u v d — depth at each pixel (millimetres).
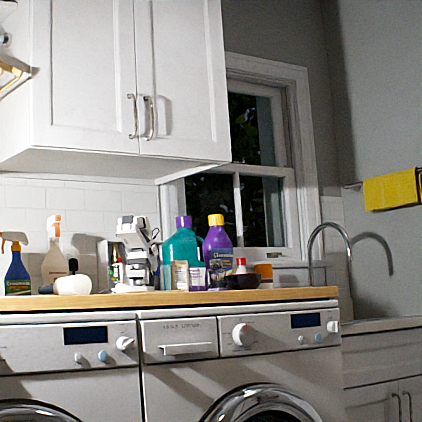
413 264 3270
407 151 3313
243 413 1997
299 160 3497
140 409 1885
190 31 2634
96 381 1826
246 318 2113
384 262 3398
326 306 2302
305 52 3619
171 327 1968
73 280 1957
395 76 3370
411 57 3299
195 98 2605
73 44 2354
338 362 2302
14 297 1762
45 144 2244
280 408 2082
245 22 3420
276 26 3532
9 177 2648
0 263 2587
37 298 1796
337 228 3109
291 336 2200
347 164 3590
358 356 2646
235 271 3162
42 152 2401
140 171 2812
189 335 1996
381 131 3432
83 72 2362
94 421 1806
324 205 3530
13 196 2650
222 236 2624
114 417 1839
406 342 2795
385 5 3416
